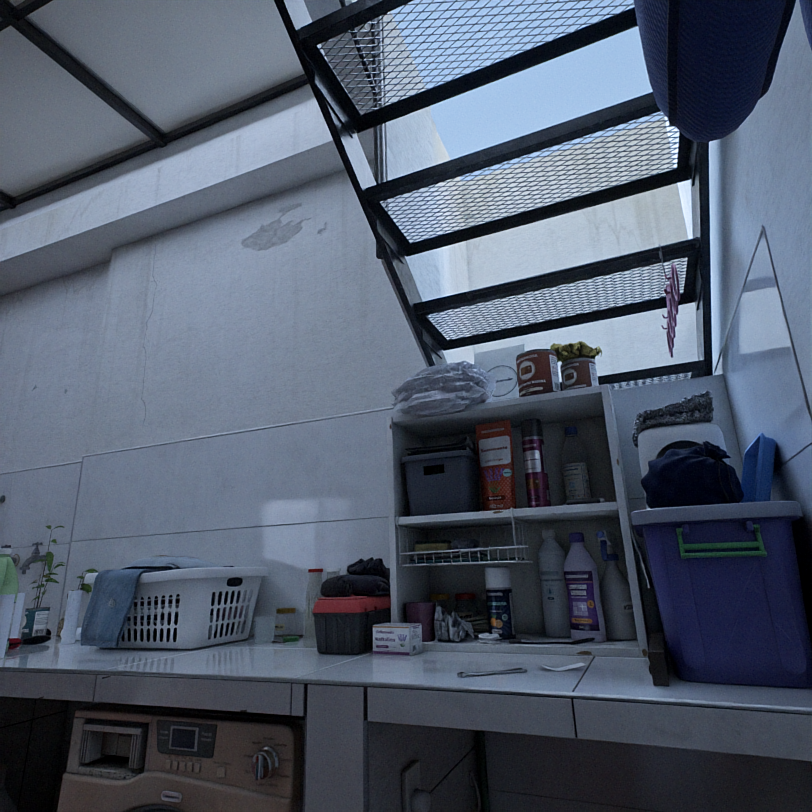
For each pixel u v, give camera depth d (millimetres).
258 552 1925
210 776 1101
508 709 890
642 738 810
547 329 1634
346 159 1288
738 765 1265
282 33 2042
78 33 2016
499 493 1440
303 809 983
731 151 1077
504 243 2923
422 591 1581
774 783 1233
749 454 1213
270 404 2078
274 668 1180
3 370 2944
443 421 1563
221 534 2009
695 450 1032
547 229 2843
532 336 2727
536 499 1401
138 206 2460
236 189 2327
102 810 1173
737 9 199
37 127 2429
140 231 2588
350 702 997
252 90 2279
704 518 940
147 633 1686
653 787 1316
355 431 1891
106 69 2161
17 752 1913
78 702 2075
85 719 1267
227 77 2215
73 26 1990
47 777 1991
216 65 2160
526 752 1439
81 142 2521
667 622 963
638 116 1127
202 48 2088
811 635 1026
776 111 780
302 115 2180
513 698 891
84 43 2054
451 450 1498
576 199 1369
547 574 1439
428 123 2068
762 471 1029
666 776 1311
